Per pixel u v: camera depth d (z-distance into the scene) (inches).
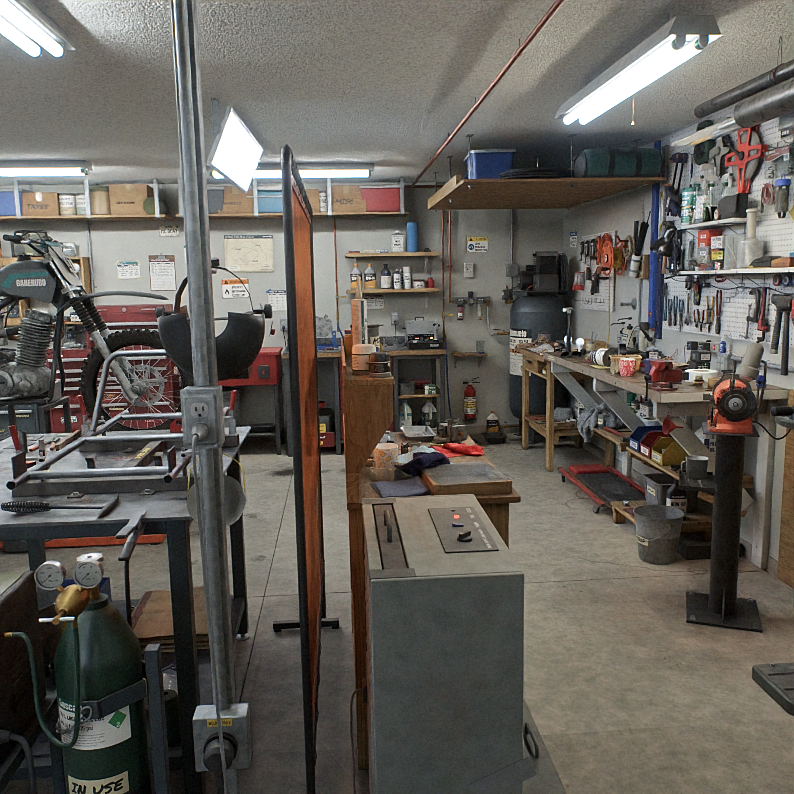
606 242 217.41
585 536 171.24
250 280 269.18
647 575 148.40
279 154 204.70
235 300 269.82
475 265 274.93
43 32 95.38
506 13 98.72
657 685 108.63
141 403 179.69
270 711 103.87
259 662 117.29
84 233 262.10
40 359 171.90
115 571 155.56
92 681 61.87
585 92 124.51
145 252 264.75
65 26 100.70
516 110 156.59
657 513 160.16
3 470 96.75
